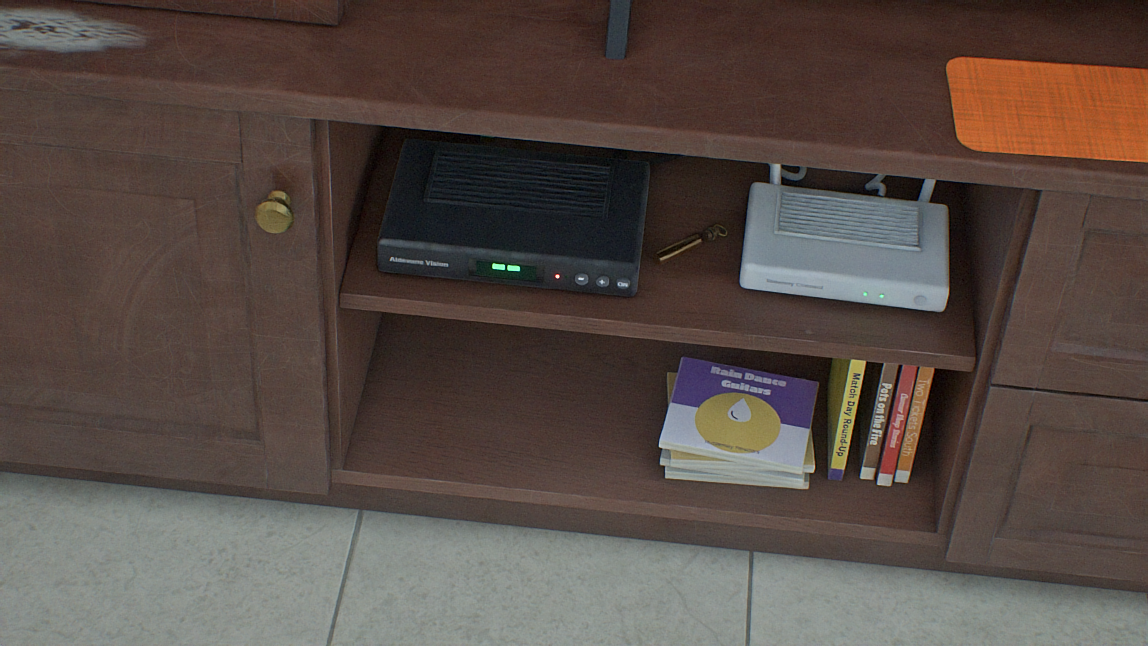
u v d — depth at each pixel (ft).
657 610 6.494
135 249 5.862
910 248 6.119
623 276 5.991
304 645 6.321
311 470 6.408
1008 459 6.070
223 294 5.963
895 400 6.296
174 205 5.735
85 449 6.449
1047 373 5.825
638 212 6.150
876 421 6.392
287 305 5.944
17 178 5.732
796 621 6.487
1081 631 6.512
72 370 6.221
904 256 6.105
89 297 6.008
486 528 6.721
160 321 6.044
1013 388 5.882
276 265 5.843
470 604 6.476
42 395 6.321
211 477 6.478
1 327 6.127
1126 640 6.493
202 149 5.586
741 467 6.475
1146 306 5.627
